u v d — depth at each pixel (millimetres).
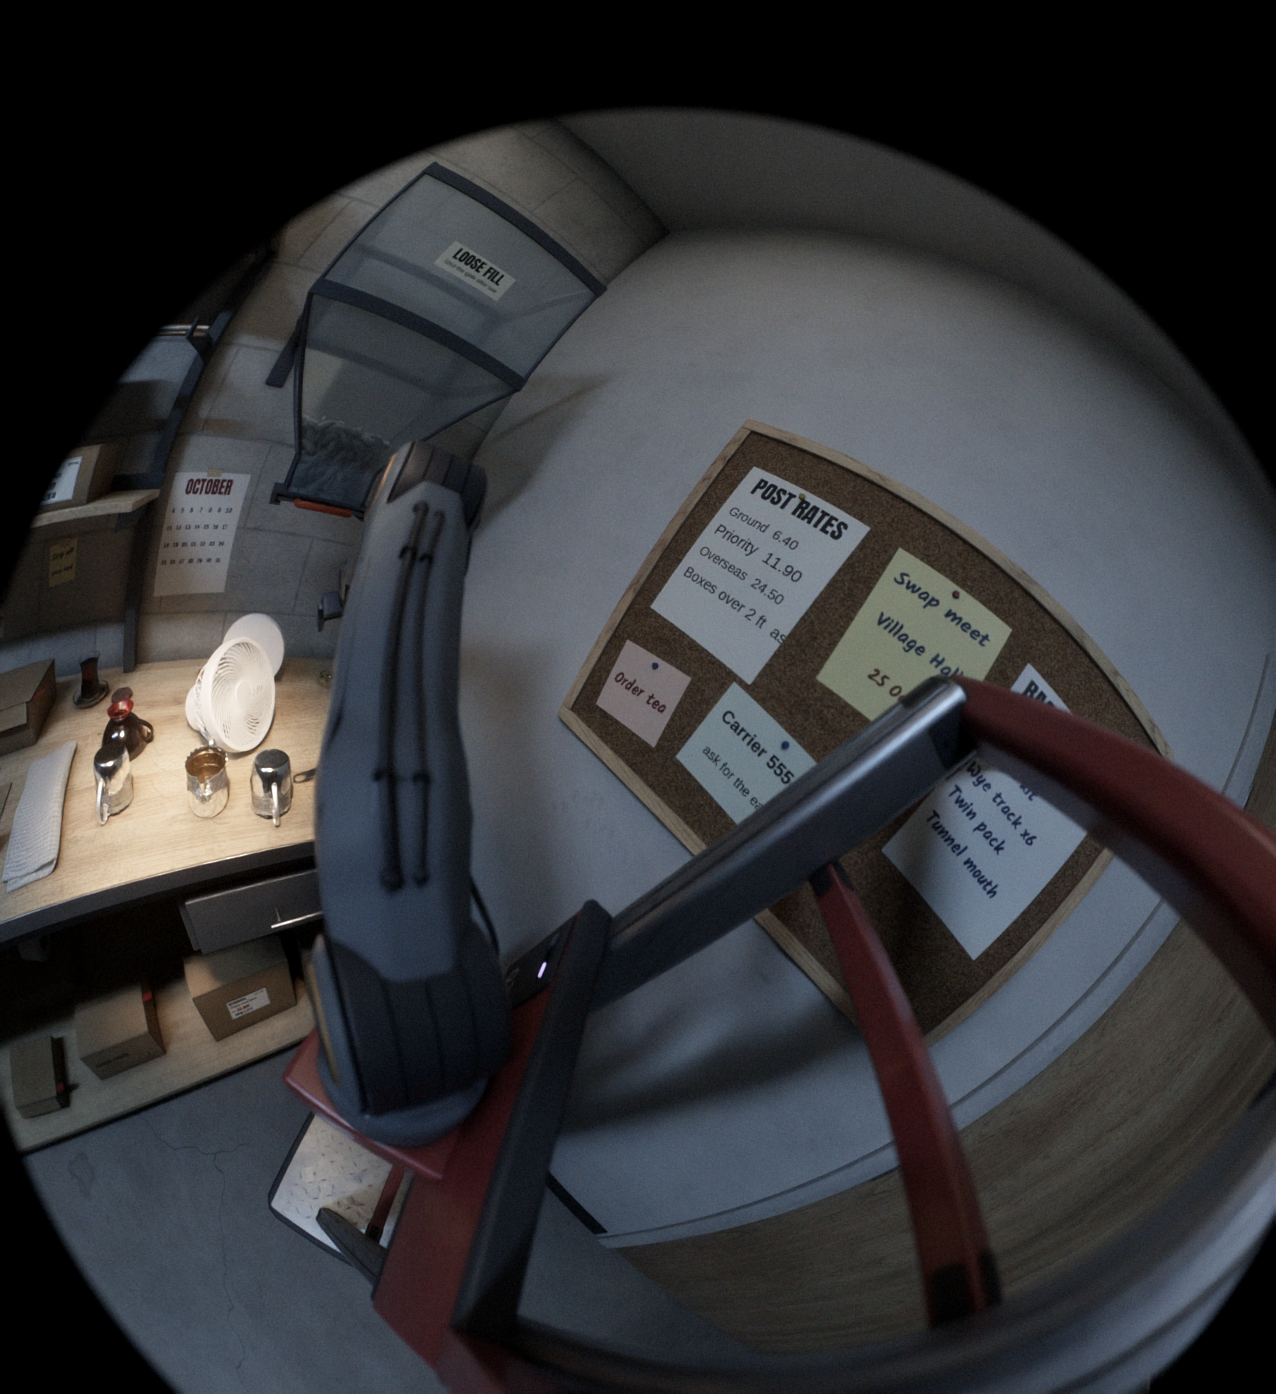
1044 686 303
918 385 258
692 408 435
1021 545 276
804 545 415
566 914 733
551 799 705
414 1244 179
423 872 200
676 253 289
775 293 275
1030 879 349
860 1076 503
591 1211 942
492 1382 51
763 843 340
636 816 621
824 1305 592
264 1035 673
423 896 204
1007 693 216
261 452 274
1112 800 119
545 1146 225
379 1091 165
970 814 381
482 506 262
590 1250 919
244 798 421
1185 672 168
